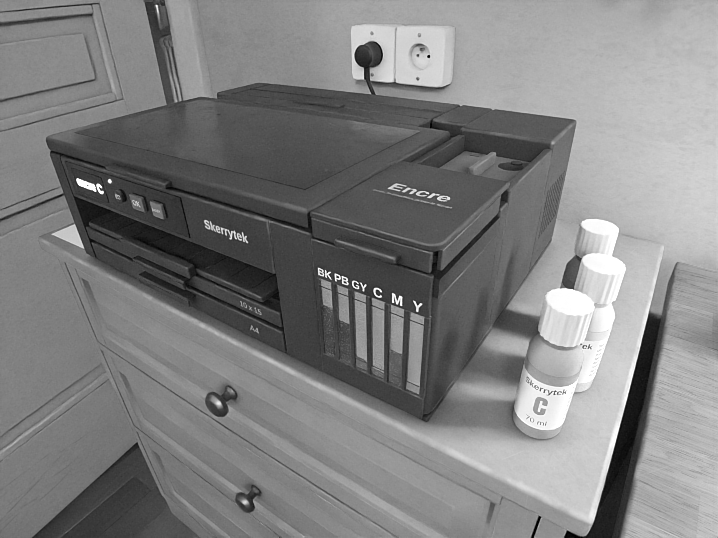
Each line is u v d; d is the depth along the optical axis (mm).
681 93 564
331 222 328
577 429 369
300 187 372
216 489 790
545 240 582
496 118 544
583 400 395
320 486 549
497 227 378
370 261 322
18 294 905
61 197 943
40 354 974
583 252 408
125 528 1072
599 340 368
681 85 560
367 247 311
